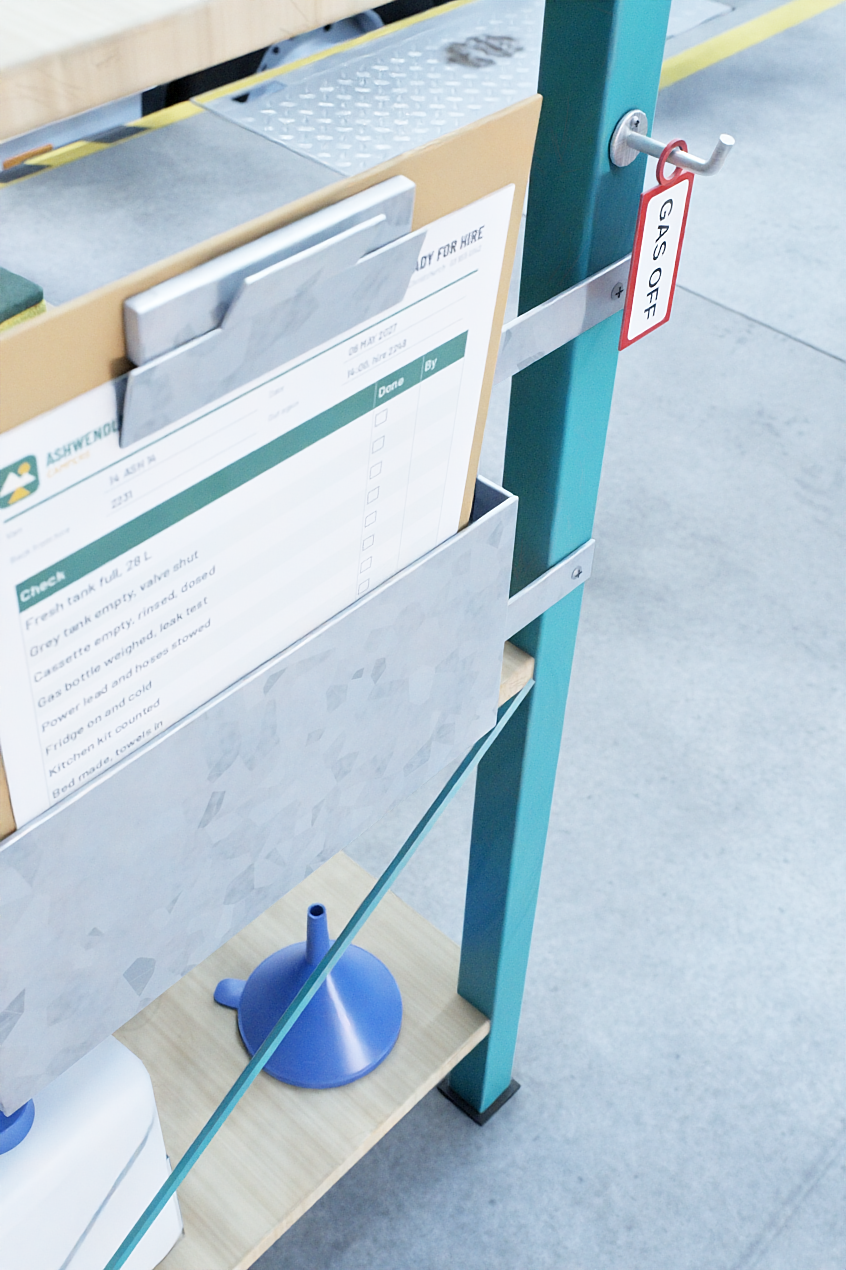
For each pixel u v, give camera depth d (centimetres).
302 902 105.7
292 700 52.8
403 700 59.4
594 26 51.8
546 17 53.0
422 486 51.9
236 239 36.8
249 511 44.4
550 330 57.6
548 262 59.2
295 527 47.0
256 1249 87.4
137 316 34.8
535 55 257.3
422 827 74.4
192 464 40.8
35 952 48.6
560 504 66.8
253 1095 94.4
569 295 57.3
